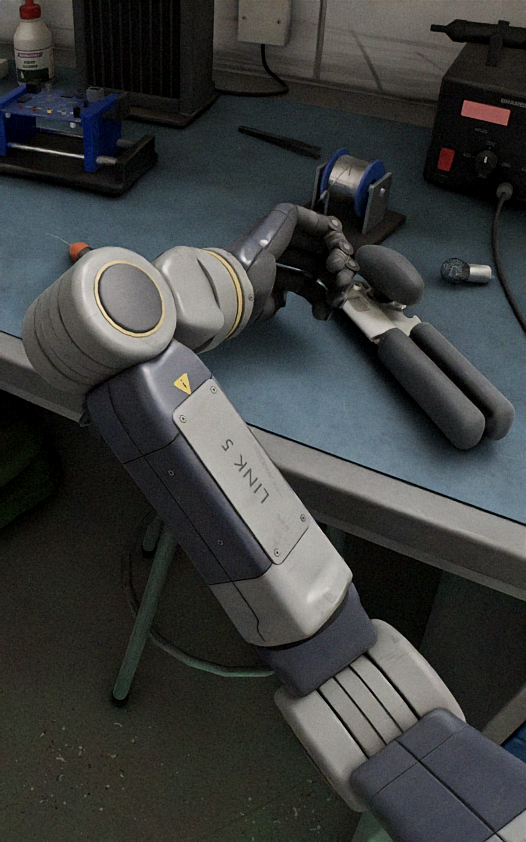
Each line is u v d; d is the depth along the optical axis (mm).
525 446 418
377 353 511
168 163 803
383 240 627
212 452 357
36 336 394
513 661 466
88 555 1301
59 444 1540
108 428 386
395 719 342
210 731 1000
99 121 738
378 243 621
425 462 422
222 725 1005
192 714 1027
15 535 1356
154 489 379
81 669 1116
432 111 873
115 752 993
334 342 527
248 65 1038
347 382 490
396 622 1095
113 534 1333
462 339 510
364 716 350
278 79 983
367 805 313
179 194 741
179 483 362
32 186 788
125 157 734
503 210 655
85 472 1468
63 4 1176
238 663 1086
